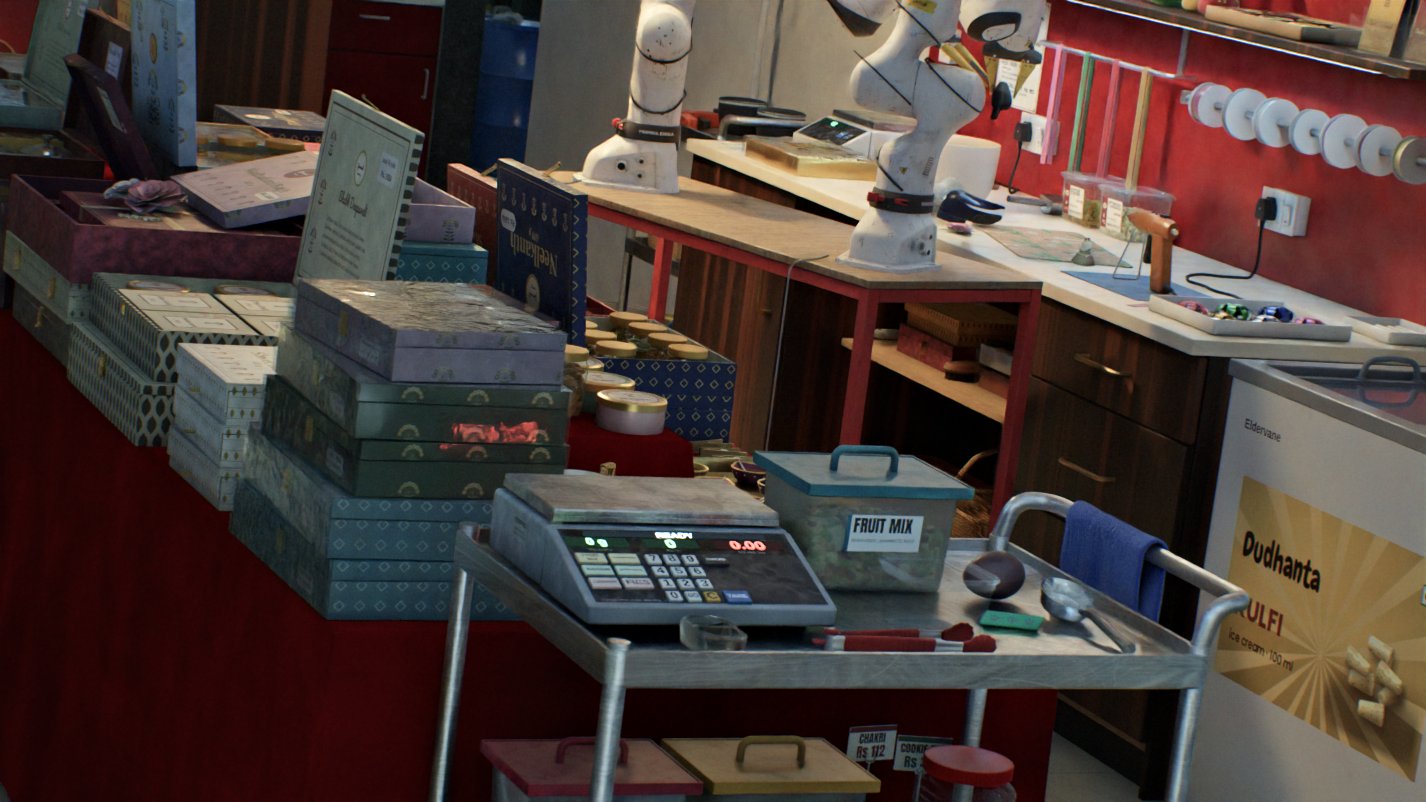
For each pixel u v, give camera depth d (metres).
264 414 4.462
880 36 8.772
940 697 4.435
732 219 6.809
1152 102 7.491
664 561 3.802
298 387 4.368
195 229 5.536
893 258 6.367
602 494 3.914
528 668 4.194
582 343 5.336
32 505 5.532
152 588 4.844
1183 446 6.183
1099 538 4.164
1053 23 7.910
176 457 4.801
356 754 4.125
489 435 4.196
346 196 5.292
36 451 5.540
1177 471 6.199
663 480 4.028
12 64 7.212
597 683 4.234
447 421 4.171
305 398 4.336
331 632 4.095
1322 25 6.752
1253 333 6.235
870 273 6.314
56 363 5.471
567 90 10.798
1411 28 6.370
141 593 4.894
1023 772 4.503
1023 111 8.025
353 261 5.212
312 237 5.423
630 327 5.605
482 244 5.843
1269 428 5.910
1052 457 6.620
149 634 4.845
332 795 4.121
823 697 4.368
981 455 7.421
